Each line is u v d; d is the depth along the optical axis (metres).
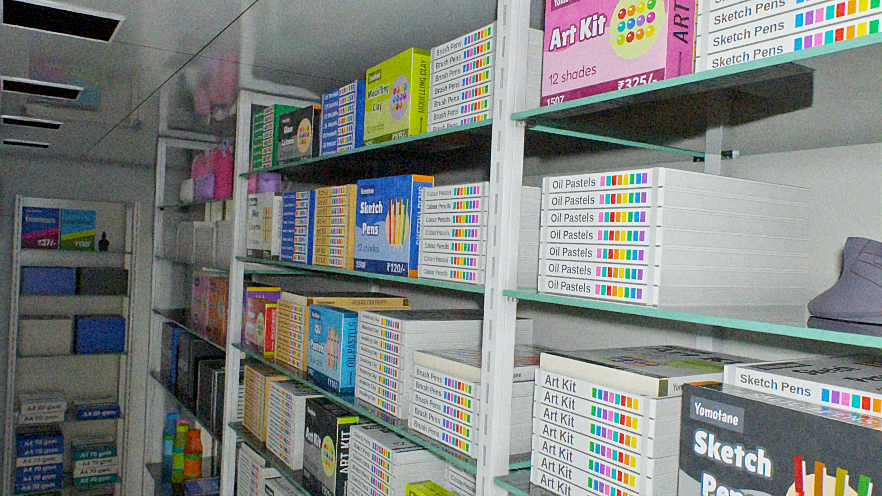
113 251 3.891
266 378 1.734
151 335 2.911
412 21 1.264
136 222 3.956
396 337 1.178
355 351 1.353
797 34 0.585
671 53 0.712
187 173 4.389
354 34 1.359
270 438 1.669
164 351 2.820
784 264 0.826
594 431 0.782
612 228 0.768
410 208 1.148
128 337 3.955
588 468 0.788
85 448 3.898
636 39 0.741
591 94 0.794
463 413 0.982
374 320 1.253
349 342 1.346
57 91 2.044
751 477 0.610
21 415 3.687
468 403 0.973
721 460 0.638
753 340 1.070
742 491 0.618
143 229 4.263
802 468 0.570
